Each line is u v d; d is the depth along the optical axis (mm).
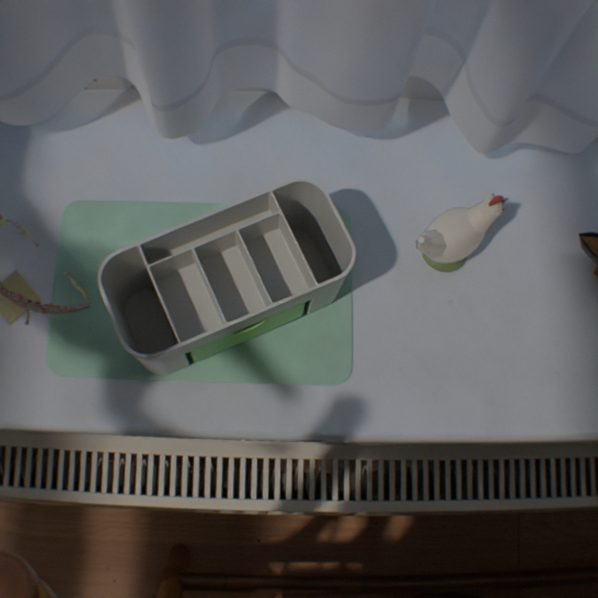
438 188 814
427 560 1190
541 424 744
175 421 731
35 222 784
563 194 820
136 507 950
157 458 937
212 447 824
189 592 1161
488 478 828
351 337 761
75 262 771
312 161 817
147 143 815
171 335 751
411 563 1188
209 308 695
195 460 820
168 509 1012
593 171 831
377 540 1197
